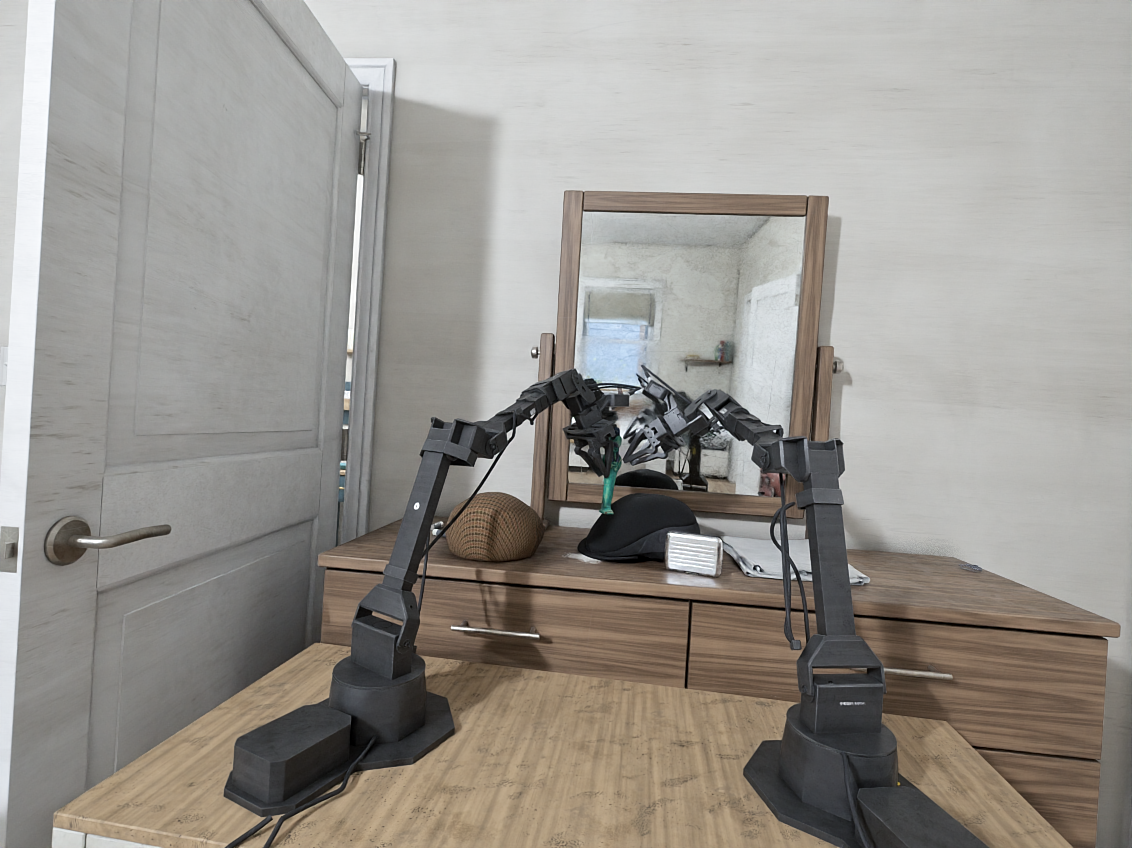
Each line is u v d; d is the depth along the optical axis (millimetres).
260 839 581
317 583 1503
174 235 930
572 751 769
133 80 843
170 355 937
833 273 1484
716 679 1025
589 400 1155
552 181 1557
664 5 1529
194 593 1030
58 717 770
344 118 1496
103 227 794
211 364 1039
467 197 1580
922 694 991
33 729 735
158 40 874
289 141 1249
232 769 688
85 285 771
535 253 1560
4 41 1720
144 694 925
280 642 1339
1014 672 977
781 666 1014
